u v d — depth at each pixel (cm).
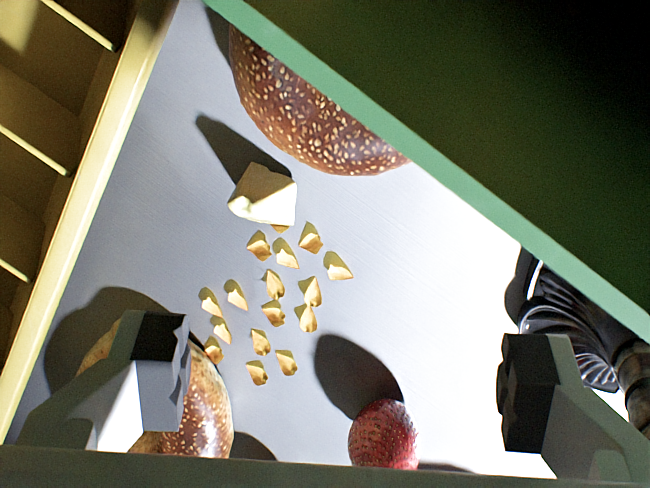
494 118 8.8
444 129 7.9
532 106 9.8
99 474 13.4
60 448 14.0
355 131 32.4
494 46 10.4
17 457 13.7
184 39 35.2
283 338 41.3
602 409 16.2
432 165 7.6
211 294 40.9
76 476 13.4
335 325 40.3
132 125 37.5
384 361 40.8
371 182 36.6
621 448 15.3
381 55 8.2
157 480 13.4
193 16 34.7
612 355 32.7
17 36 36.3
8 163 39.3
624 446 15.4
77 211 34.6
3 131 34.1
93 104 35.7
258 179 36.1
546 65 11.2
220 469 13.7
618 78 13.0
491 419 41.1
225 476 13.5
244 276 40.0
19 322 38.8
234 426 44.5
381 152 32.8
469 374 40.2
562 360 17.4
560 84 11.0
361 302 39.5
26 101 35.9
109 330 43.1
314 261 38.9
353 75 7.5
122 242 40.5
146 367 17.1
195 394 40.9
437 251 37.5
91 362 41.9
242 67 32.3
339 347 40.9
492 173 7.9
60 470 13.5
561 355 17.5
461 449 42.3
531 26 12.0
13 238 38.4
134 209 39.5
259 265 39.6
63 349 44.2
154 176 38.5
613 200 9.3
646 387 30.2
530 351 17.6
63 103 37.3
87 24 31.4
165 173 38.3
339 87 7.4
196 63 35.6
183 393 18.8
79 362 44.4
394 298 39.0
